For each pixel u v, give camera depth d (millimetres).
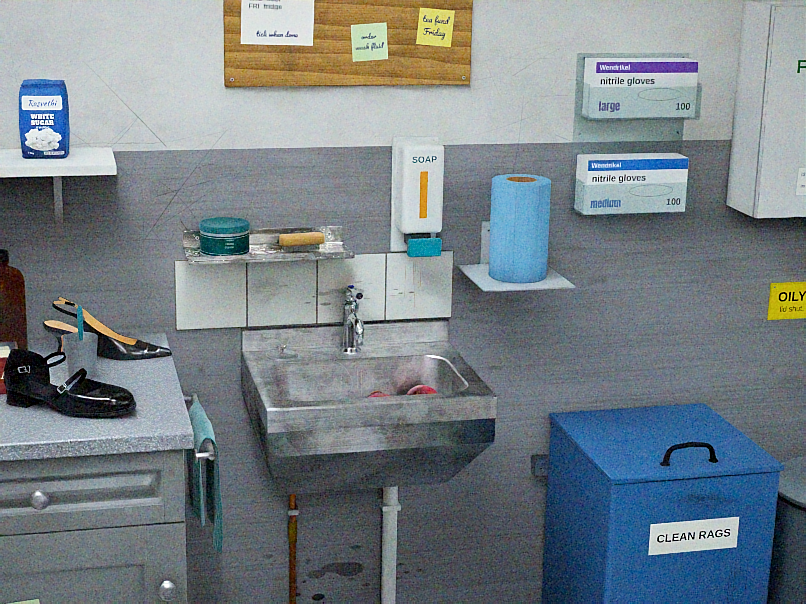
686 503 3009
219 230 2931
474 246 3197
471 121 3118
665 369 3393
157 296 3057
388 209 3127
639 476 2964
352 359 3092
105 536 2554
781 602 3315
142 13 2895
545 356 3310
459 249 3190
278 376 3051
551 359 3316
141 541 2573
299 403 2817
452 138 3118
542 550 3445
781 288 3402
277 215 3072
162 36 2916
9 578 2541
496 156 3153
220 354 3125
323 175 3072
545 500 3411
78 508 2530
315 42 2978
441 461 2972
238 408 3168
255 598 3300
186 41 2930
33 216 2951
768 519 3068
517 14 3078
